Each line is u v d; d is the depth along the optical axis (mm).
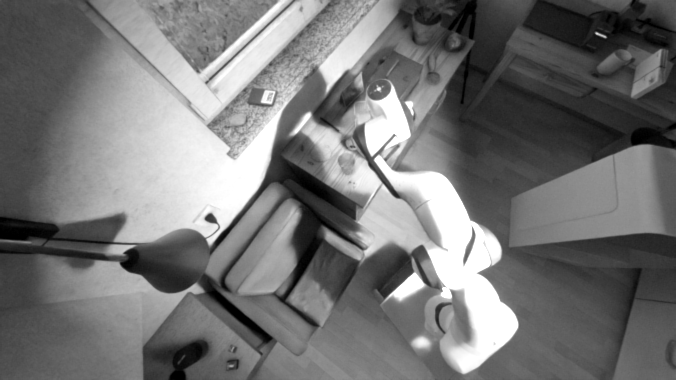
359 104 1101
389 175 603
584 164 1856
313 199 1171
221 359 983
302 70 922
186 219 819
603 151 1775
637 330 1373
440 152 1908
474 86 2115
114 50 431
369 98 631
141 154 571
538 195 1445
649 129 1608
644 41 1290
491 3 1696
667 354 1173
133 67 468
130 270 380
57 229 486
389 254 1657
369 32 1223
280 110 940
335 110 1173
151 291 865
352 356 1463
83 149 470
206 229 945
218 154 784
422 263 561
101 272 650
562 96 1932
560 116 2001
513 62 1380
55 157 441
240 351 992
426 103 1179
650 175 901
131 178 582
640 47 1277
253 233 1002
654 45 1280
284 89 892
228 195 948
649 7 1305
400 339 1489
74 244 551
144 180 613
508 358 1448
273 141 1013
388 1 1218
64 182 473
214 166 798
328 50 952
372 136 648
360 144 655
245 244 987
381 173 615
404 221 1730
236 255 973
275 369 1447
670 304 1306
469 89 2105
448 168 1861
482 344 606
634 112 1251
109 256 354
